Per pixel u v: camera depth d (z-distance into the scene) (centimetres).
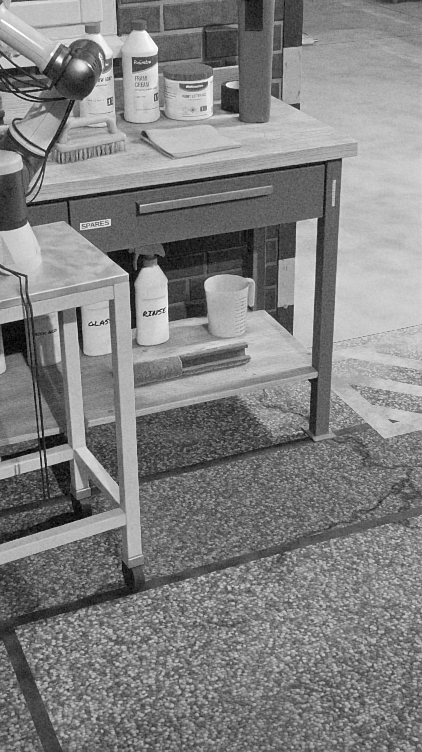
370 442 290.5
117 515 227.6
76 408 246.2
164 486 273.1
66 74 191.1
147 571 243.8
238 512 263.2
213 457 284.6
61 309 200.7
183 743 200.5
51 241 218.7
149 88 265.7
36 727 204.1
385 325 352.5
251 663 218.3
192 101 268.7
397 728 203.3
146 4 273.2
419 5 841.8
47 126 205.7
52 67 191.1
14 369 285.7
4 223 200.9
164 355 292.1
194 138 255.9
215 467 280.4
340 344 340.9
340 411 304.8
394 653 220.6
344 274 388.9
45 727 204.1
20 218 202.3
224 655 220.4
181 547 251.4
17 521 260.7
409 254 404.7
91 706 208.6
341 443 290.1
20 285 198.2
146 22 274.6
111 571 243.9
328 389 287.1
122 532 232.8
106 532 256.6
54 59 190.7
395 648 221.8
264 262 310.1
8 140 207.1
